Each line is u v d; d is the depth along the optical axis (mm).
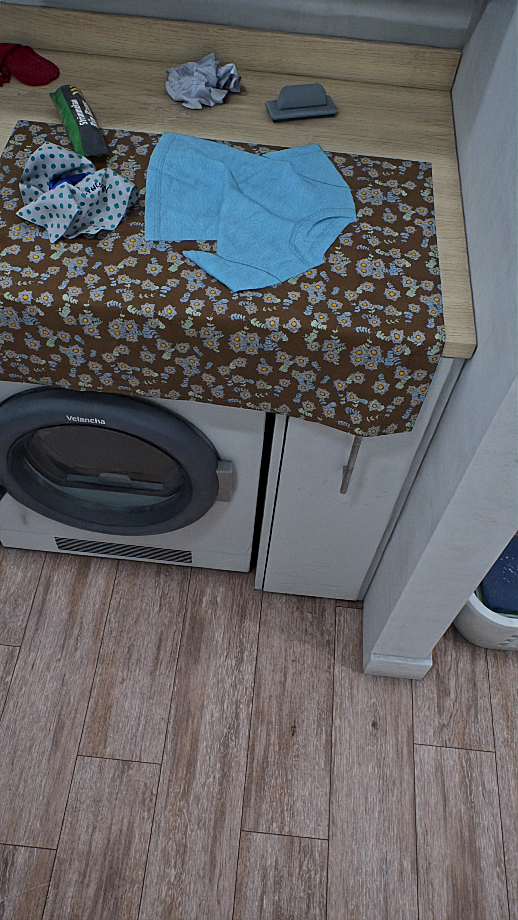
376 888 1451
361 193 1190
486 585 1684
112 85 1325
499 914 1438
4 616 1716
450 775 1576
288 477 1342
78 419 1245
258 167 1208
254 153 1233
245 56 1357
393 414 1120
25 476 1453
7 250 1069
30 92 1298
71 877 1432
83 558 1809
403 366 1054
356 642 1729
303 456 1284
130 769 1547
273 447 1297
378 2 1279
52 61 1358
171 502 1499
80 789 1520
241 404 1161
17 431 1292
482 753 1605
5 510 1635
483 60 1164
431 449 1240
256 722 1615
